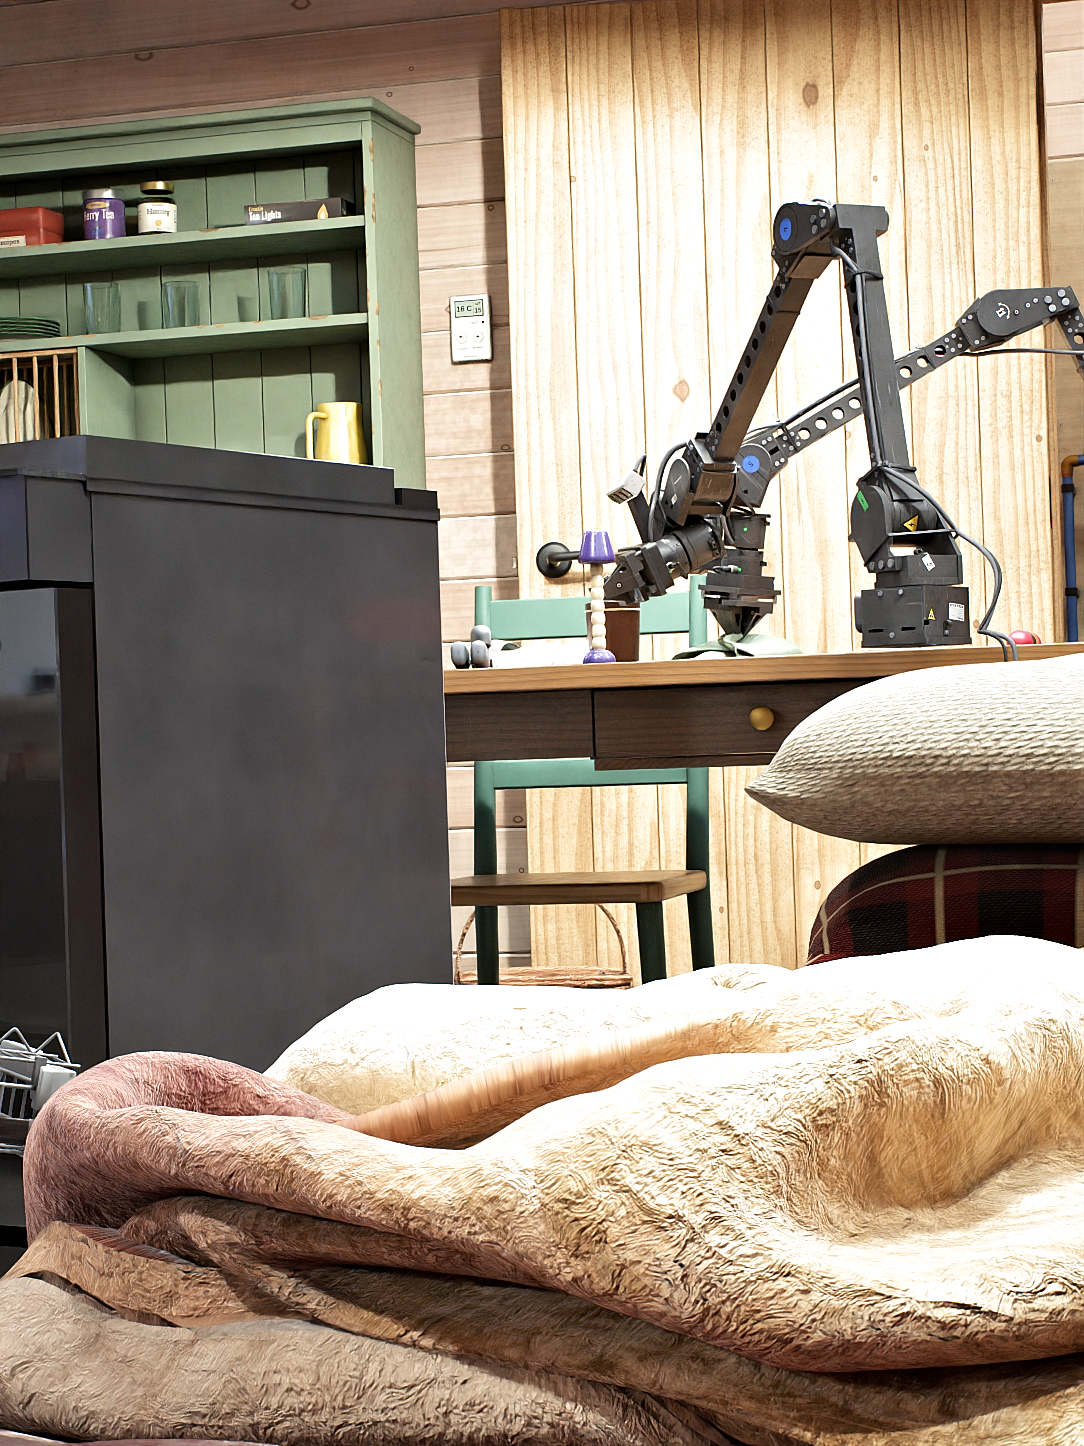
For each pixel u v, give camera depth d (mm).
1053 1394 621
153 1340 716
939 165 5197
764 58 5221
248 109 5419
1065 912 1630
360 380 5631
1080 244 6527
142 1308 722
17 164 5587
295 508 3081
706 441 3738
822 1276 620
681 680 3520
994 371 5188
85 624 2801
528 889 4150
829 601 5206
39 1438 325
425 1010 931
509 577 5561
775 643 3984
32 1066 2165
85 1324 728
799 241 3472
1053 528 5293
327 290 5650
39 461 2853
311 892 3086
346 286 5638
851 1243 648
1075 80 6549
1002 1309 618
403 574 3246
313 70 5671
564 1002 910
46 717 2772
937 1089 667
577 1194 632
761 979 945
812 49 5214
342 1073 927
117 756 2834
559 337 5243
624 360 5235
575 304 5242
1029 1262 628
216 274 5718
